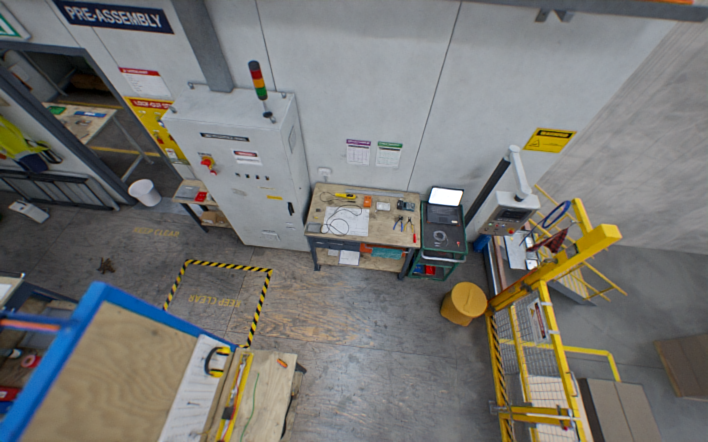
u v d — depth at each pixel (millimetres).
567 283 6839
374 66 1842
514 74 1792
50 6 1741
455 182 2694
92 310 904
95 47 1934
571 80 1786
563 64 1711
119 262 3276
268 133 1851
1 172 3236
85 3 1702
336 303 3116
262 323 2971
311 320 3007
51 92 4771
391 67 1836
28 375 2455
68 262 3252
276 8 1621
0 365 2478
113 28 1810
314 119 2249
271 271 3289
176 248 3401
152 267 3259
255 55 1864
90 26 1815
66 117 3336
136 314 1088
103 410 987
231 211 2740
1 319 857
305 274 3285
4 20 1792
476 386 2732
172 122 1858
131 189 3559
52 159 2942
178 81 2089
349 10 1591
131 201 3647
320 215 2672
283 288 3185
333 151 2521
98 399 962
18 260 3242
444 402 2650
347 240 2558
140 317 1110
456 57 1742
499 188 2700
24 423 747
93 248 3359
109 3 1692
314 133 2370
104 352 966
